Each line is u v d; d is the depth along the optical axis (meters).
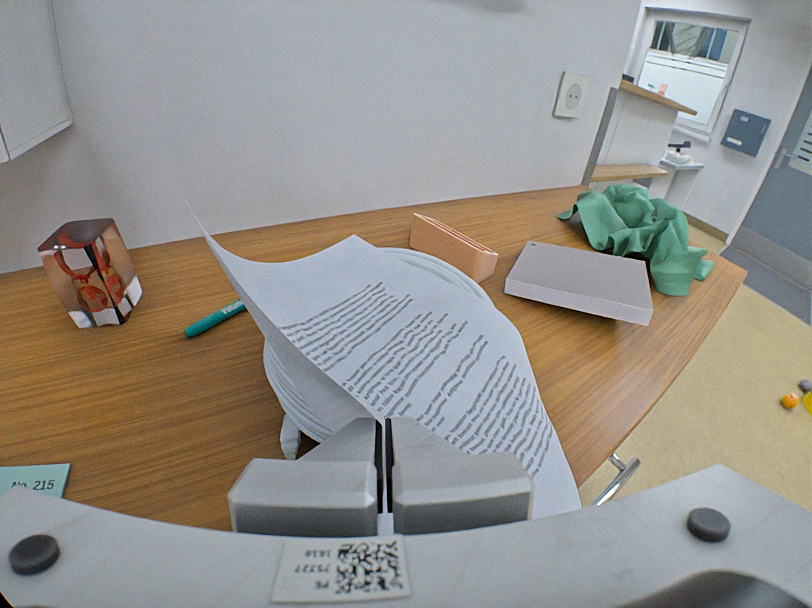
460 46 0.419
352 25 0.336
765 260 2.511
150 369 0.200
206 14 0.255
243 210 0.377
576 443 0.201
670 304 0.362
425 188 0.515
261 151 0.355
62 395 0.161
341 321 0.200
